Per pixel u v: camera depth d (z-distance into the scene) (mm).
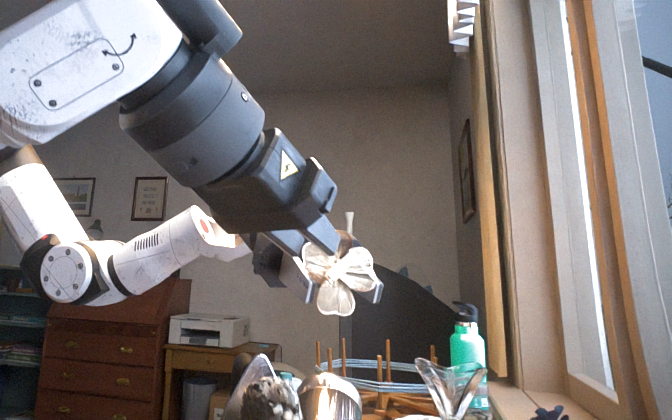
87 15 292
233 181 385
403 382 1853
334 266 471
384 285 1931
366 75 3483
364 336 1889
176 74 346
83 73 301
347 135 3659
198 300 3648
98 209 4063
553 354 1278
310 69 3418
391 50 3090
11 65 287
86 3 290
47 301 3952
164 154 361
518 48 1495
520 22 1512
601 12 968
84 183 4148
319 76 3532
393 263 3353
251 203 404
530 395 1218
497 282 1354
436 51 3082
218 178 390
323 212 392
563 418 893
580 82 993
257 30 2902
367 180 3537
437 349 1916
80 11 290
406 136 3542
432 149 3472
